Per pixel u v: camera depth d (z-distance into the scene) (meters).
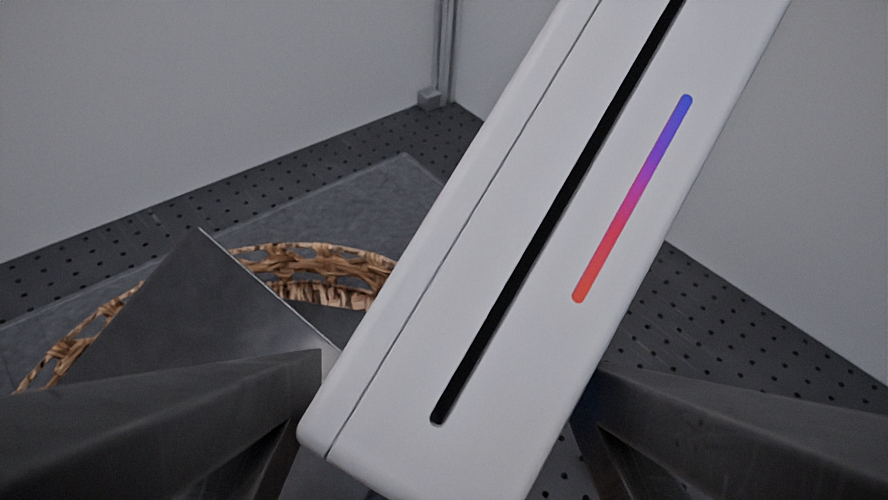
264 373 0.080
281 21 0.685
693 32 0.097
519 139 0.093
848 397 0.581
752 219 0.628
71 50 0.554
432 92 0.907
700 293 0.670
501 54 0.812
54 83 0.561
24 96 0.550
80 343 0.490
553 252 0.090
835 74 0.506
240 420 0.073
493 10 0.787
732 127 0.599
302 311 0.458
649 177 0.093
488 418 0.085
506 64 0.813
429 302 0.088
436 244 0.089
